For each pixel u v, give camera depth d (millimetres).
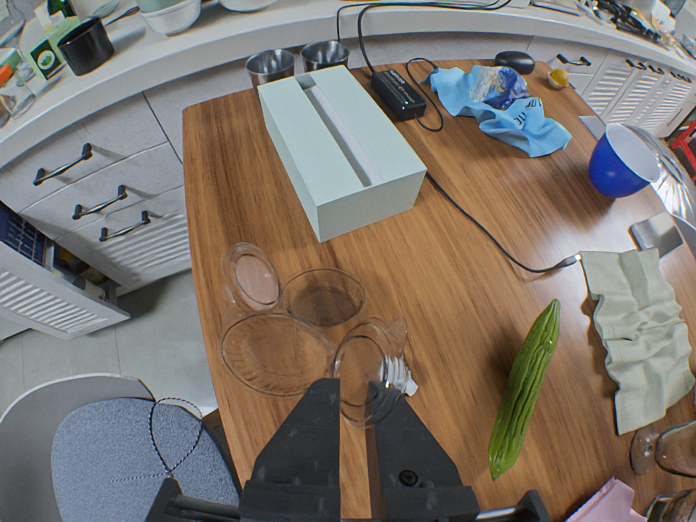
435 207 378
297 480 95
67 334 839
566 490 242
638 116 1128
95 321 849
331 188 292
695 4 590
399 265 344
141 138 514
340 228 342
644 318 301
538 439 268
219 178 387
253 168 395
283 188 382
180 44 392
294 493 89
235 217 363
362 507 243
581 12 569
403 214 372
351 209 316
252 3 397
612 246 369
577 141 457
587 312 327
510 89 400
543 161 426
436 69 448
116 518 380
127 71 372
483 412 282
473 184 397
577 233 374
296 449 115
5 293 523
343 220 329
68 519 355
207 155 404
